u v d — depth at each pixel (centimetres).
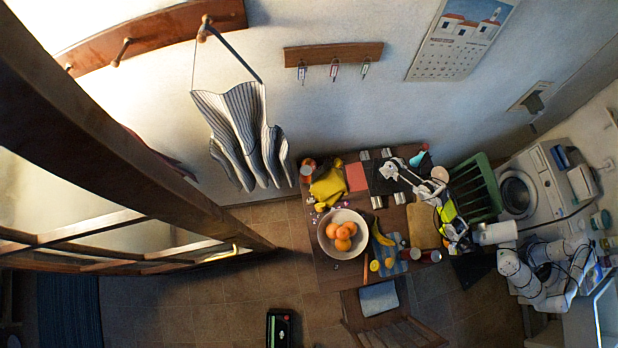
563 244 84.4
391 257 106.4
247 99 66.4
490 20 52.4
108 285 154.3
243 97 64.6
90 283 151.6
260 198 179.6
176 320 150.4
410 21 54.3
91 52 39.3
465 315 157.6
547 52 64.6
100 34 36.5
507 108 108.5
